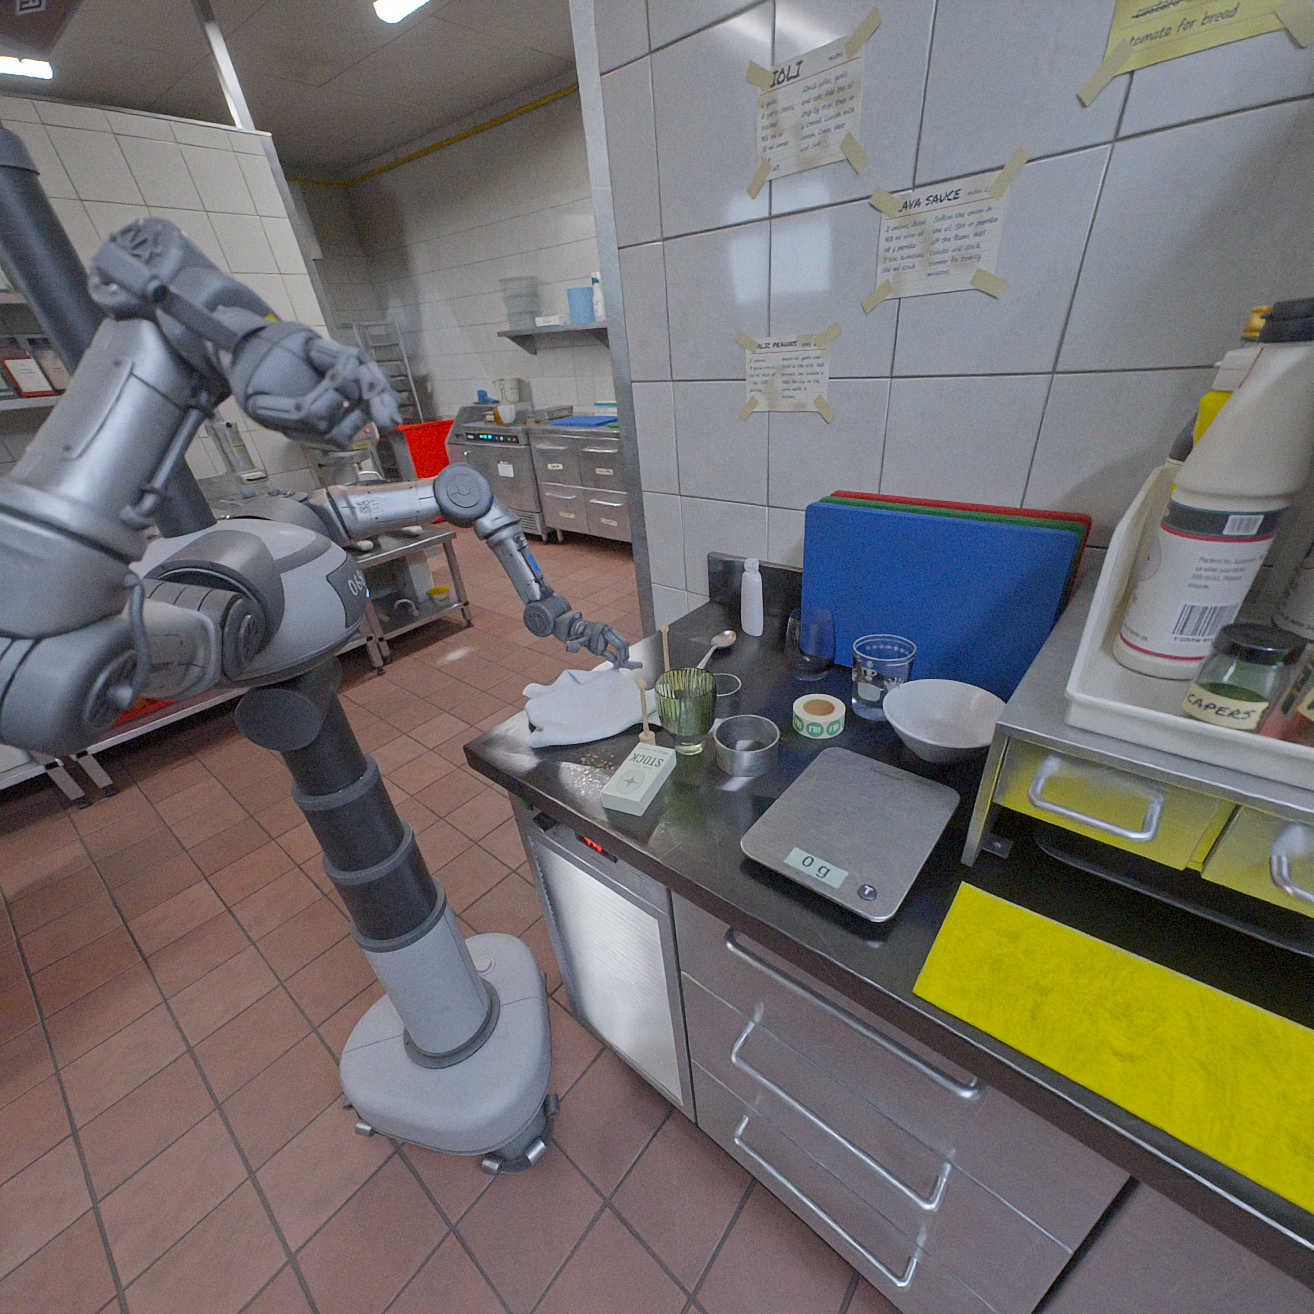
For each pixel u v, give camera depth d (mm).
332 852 877
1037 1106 452
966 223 722
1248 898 555
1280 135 564
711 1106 1014
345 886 900
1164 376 676
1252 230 597
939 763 748
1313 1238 368
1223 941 525
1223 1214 391
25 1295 1125
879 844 622
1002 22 639
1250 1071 438
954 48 668
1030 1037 465
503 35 3170
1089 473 756
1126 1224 515
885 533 819
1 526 291
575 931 1057
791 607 1116
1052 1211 569
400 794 2242
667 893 771
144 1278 1128
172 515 638
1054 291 701
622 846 688
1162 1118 417
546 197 4096
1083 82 622
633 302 1055
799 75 763
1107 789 490
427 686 2933
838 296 845
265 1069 1420
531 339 4756
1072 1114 434
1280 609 563
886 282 799
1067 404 739
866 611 892
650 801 729
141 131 2404
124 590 340
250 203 2687
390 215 5145
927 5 668
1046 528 705
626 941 932
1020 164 673
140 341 321
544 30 3151
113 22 2843
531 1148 1131
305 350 305
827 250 828
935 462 863
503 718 2633
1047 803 495
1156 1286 527
